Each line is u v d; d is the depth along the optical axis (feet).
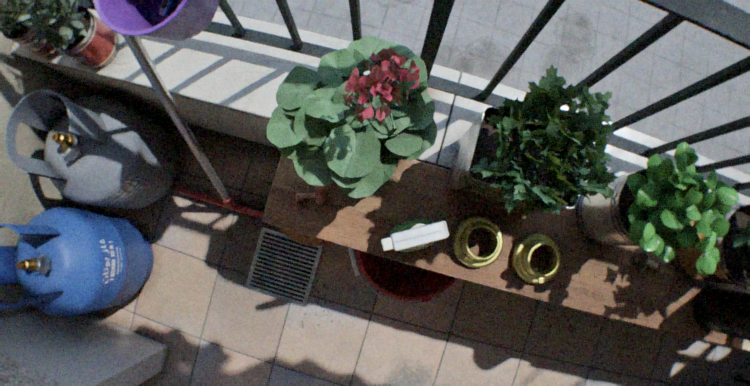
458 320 4.464
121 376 3.461
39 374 2.710
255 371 4.413
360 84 1.535
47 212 3.377
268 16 15.695
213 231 4.542
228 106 2.817
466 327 4.457
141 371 3.854
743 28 1.165
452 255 2.731
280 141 1.968
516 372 4.416
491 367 4.418
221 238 4.535
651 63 15.576
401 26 15.651
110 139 3.318
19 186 3.382
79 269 3.248
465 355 4.430
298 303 4.464
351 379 4.413
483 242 2.738
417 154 2.132
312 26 15.653
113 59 2.848
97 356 3.512
